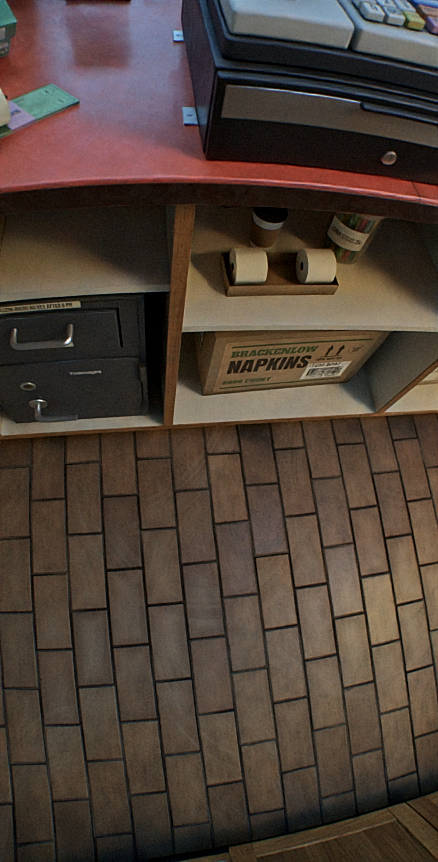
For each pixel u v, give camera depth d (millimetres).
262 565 1181
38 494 1168
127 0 574
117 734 975
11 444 1206
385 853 730
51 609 1067
